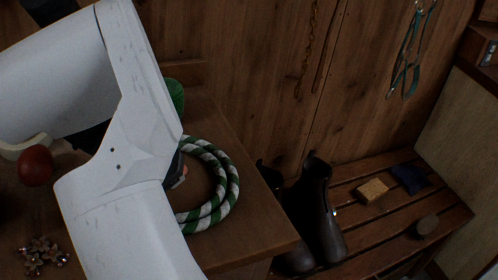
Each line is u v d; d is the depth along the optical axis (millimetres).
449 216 1142
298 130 1060
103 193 178
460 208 1179
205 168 587
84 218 177
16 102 194
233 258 465
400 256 993
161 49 708
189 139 615
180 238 201
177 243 195
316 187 989
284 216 533
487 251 1160
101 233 174
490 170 1126
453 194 1233
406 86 1164
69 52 195
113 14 199
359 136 1228
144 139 186
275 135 1031
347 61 961
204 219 490
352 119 1145
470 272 1241
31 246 420
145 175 192
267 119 973
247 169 599
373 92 1102
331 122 1105
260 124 974
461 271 1285
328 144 1175
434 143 1360
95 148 266
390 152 1376
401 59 945
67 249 430
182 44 722
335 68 959
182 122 669
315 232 971
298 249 914
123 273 171
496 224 1117
